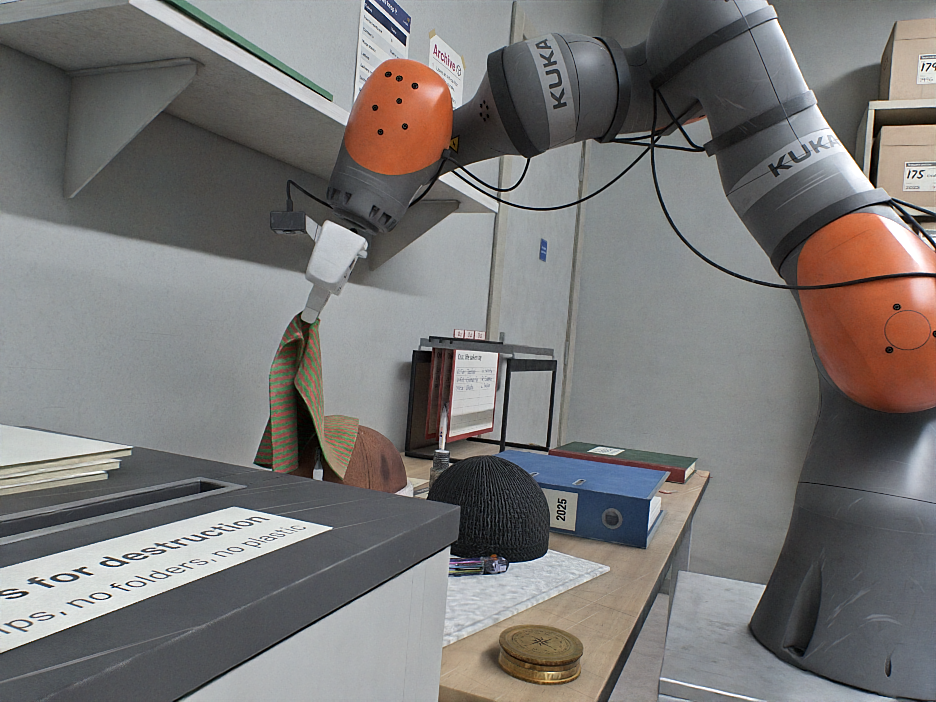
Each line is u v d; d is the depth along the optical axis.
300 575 0.333
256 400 1.245
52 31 0.738
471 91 1.985
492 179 2.185
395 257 1.663
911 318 0.673
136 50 0.774
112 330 0.957
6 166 0.806
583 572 0.900
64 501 0.425
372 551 0.388
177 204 1.044
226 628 0.282
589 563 0.940
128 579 0.309
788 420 2.941
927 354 0.669
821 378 0.841
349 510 0.462
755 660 0.747
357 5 1.432
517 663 0.608
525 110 0.841
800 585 0.766
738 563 3.006
